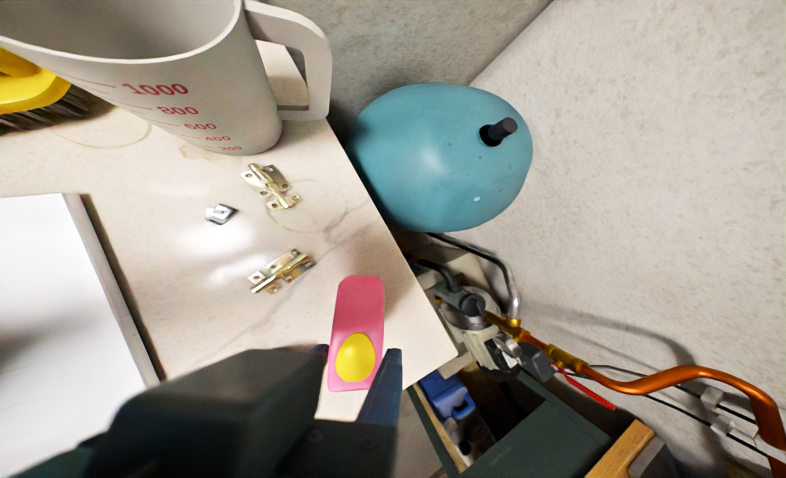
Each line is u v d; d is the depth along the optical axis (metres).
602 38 0.299
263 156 0.223
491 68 0.448
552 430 0.629
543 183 0.482
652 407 0.546
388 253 0.266
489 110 0.302
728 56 0.230
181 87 0.105
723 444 0.445
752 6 0.208
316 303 0.237
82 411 0.165
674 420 0.512
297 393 0.051
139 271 0.189
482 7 0.291
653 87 0.283
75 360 0.165
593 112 0.347
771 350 0.317
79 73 0.090
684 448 0.529
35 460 0.157
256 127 0.172
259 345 0.218
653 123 0.299
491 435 0.931
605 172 0.375
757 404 0.295
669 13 0.246
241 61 0.114
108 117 0.184
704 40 0.237
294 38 0.119
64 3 0.116
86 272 0.168
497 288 0.891
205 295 0.204
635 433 0.561
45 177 0.171
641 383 0.337
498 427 1.041
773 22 0.204
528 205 0.547
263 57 0.225
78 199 0.174
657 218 0.348
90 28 0.129
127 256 0.186
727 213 0.285
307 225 0.235
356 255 0.253
